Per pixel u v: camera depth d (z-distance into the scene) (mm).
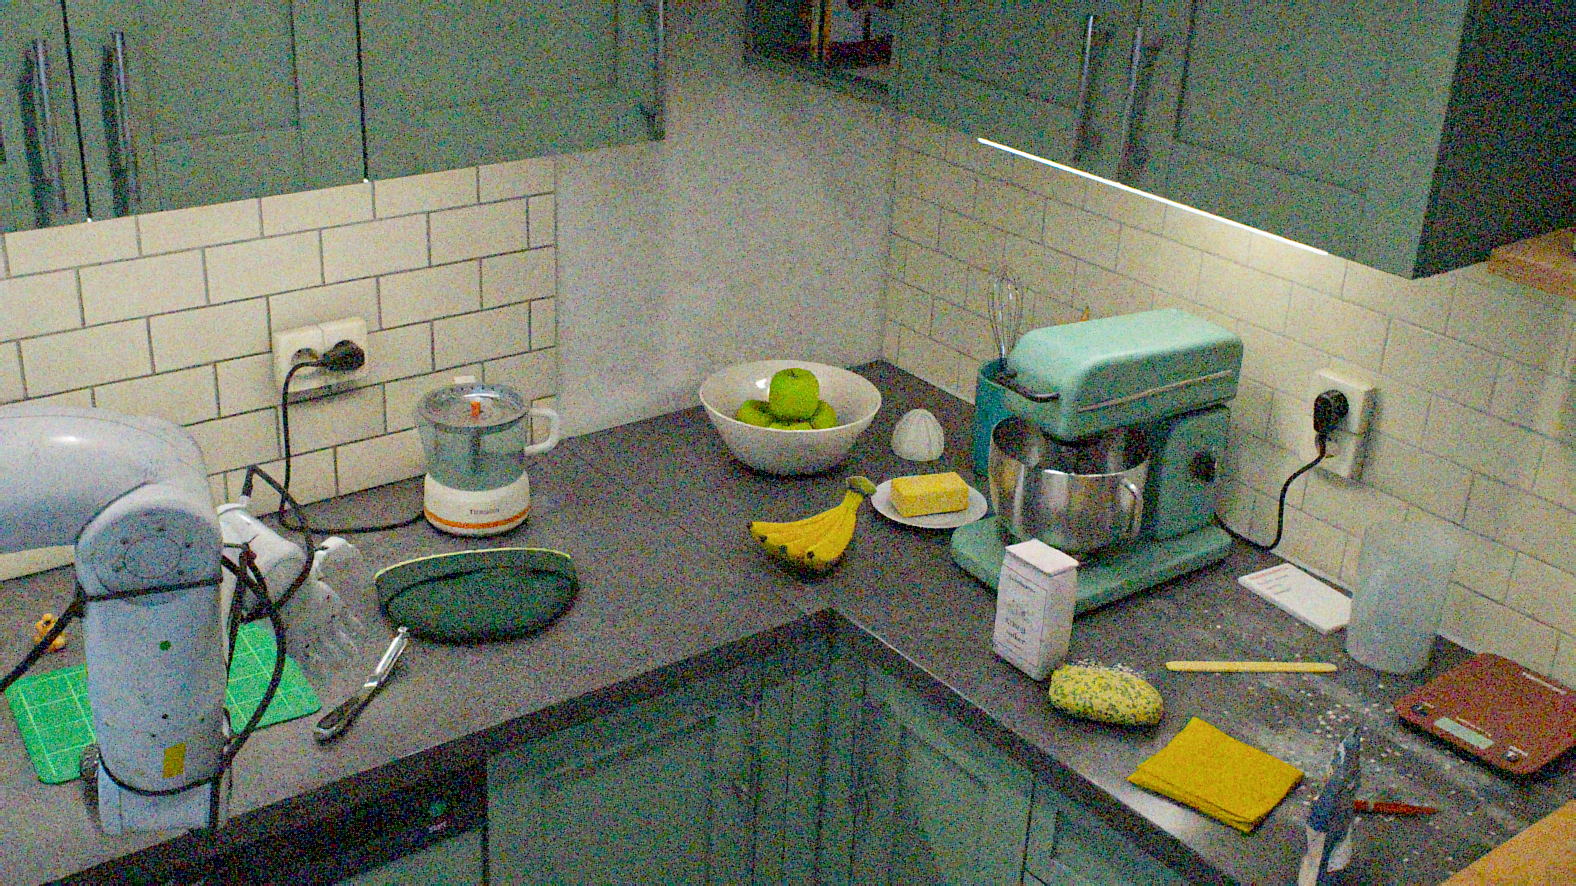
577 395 2587
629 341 2611
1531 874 1702
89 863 1654
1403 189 1713
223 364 2212
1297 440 2283
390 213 2281
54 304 2053
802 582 2220
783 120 2642
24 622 2051
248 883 1795
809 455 2443
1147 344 2146
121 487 1117
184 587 1160
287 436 2258
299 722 1885
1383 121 1715
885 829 2212
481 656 2024
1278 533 2295
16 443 1091
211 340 2191
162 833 1700
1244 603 2218
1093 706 1932
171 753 1225
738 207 2648
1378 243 1749
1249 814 1780
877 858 2241
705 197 2602
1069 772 1870
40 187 1681
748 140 2614
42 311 2048
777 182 2678
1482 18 1637
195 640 1187
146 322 2134
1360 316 2163
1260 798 1817
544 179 2408
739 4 2516
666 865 2190
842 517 2286
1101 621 2161
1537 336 1977
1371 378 2169
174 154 1750
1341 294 2178
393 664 1977
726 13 2507
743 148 2614
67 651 1997
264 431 2281
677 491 2449
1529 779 1883
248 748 1837
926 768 2126
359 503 2373
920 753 2129
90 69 1671
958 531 2296
